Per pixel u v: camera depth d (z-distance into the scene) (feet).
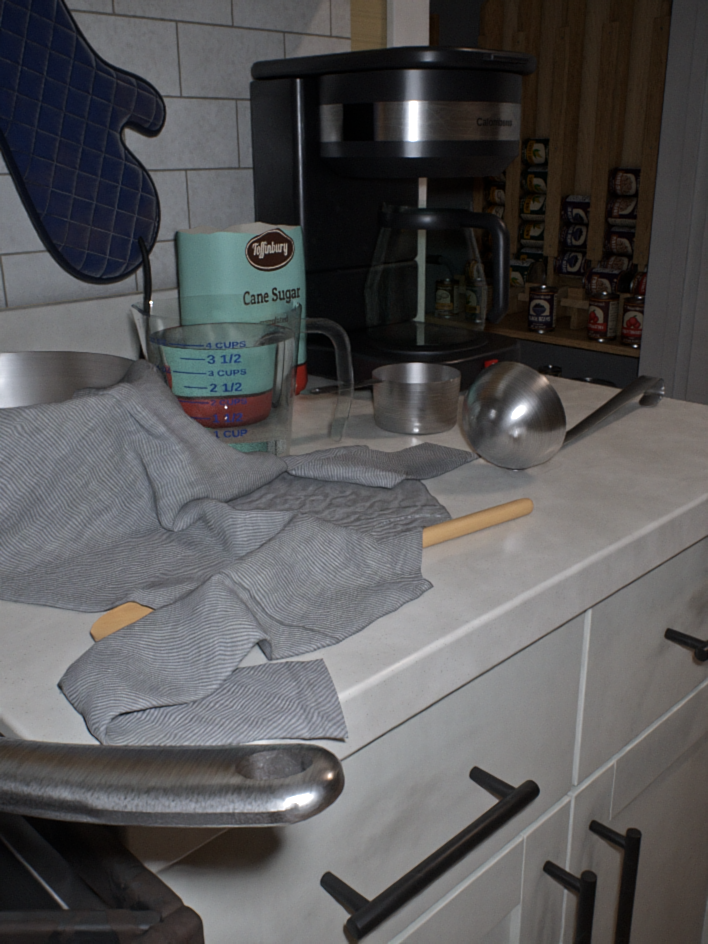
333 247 3.477
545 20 8.323
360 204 3.525
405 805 1.798
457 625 1.705
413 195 3.717
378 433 2.851
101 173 2.946
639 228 7.851
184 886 1.420
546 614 1.891
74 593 1.810
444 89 2.918
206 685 1.476
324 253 3.452
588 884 2.193
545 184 8.443
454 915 2.034
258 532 1.957
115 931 1.052
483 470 2.520
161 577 1.869
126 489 2.102
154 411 2.097
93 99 2.874
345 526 2.120
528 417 2.320
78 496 2.022
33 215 2.853
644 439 2.777
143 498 2.135
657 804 2.813
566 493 2.349
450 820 1.929
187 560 1.949
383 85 2.927
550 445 2.370
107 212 2.990
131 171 3.021
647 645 2.430
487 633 1.749
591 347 7.719
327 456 2.508
